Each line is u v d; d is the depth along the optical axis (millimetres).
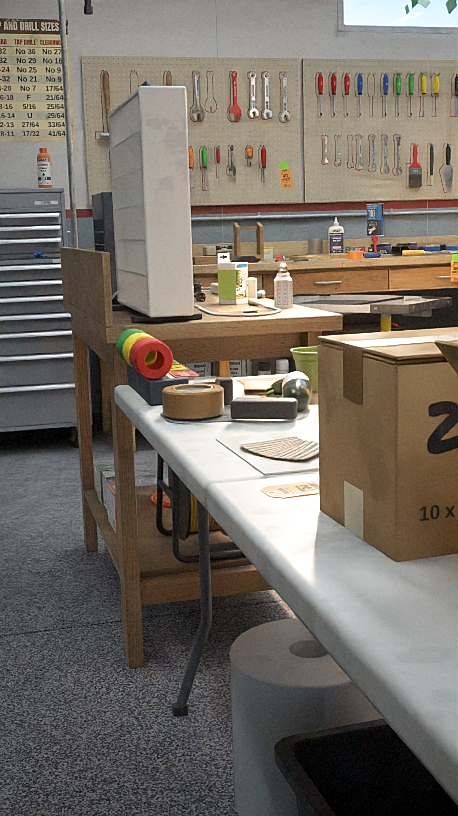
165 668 2421
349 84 5302
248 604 2815
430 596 887
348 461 1070
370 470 1017
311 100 5296
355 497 1059
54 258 4661
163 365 1888
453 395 966
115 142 2584
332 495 1121
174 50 5096
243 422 1702
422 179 5532
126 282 2584
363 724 1491
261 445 1477
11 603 2878
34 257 4744
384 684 741
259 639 1845
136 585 2390
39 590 2976
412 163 5471
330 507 1130
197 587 2486
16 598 2916
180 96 2194
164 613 2767
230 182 5261
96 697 2282
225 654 2490
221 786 1903
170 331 2264
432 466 972
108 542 2717
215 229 5309
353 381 1038
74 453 4800
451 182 5579
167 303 2266
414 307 3902
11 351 4674
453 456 977
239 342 2404
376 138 5424
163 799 1865
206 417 1717
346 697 1662
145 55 5064
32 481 4284
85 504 3281
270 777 1707
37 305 4668
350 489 1070
